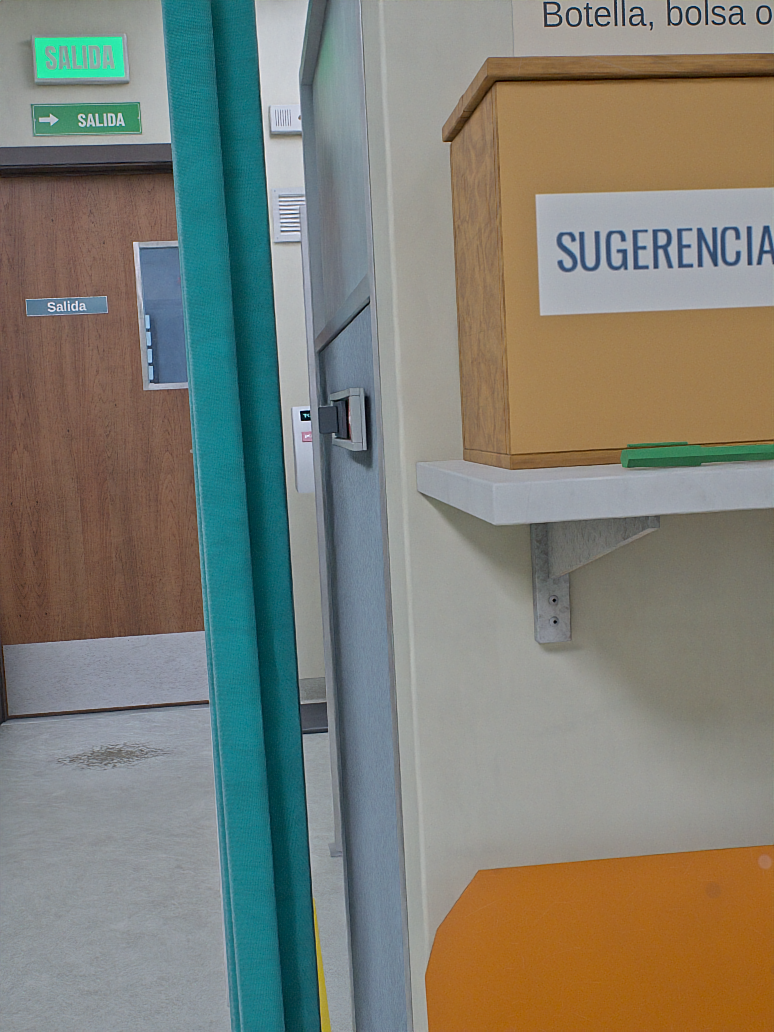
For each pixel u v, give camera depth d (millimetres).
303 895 1482
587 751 799
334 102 1310
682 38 763
